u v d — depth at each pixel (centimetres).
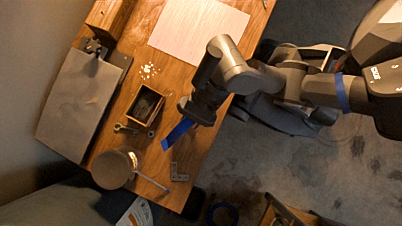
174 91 70.9
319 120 128.8
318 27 162.6
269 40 144.4
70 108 66.6
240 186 158.6
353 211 157.1
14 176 66.7
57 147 66.0
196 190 158.2
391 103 35.6
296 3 163.4
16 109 57.2
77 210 56.6
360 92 41.8
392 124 38.9
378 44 41.3
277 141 159.6
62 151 66.0
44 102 71.1
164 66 71.2
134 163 63.0
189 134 70.3
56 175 99.2
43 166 84.5
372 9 50.7
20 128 62.0
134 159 63.9
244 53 71.2
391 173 158.1
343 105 46.4
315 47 85.8
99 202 67.8
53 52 64.9
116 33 68.2
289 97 58.2
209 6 71.7
